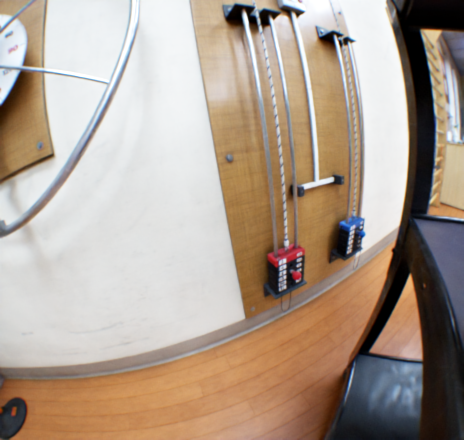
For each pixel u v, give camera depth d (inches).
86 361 21.23
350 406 11.10
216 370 24.71
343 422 9.76
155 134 17.07
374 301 30.06
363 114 26.69
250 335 30.46
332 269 34.40
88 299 19.05
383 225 40.57
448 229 7.32
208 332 28.15
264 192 22.86
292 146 19.62
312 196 26.10
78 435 10.58
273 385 20.99
